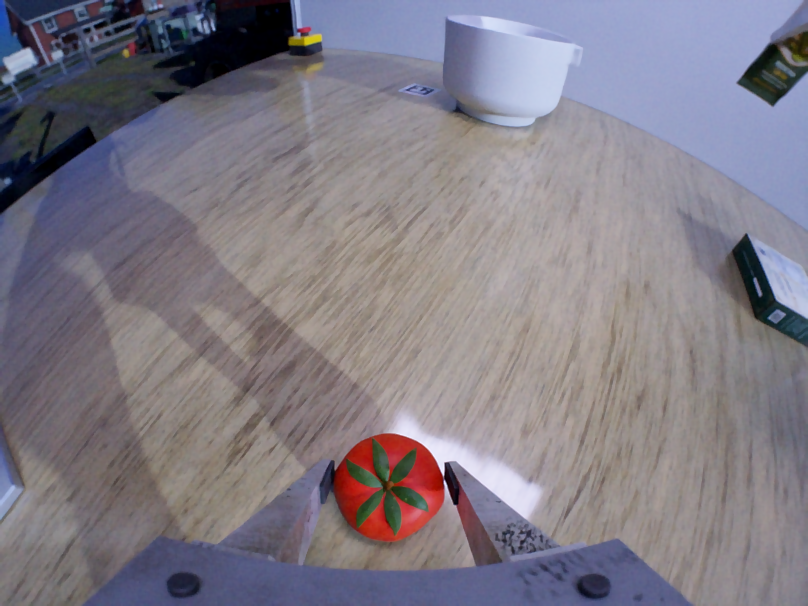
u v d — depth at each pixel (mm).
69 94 4409
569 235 322
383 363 232
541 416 210
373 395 217
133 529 145
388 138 425
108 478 161
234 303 256
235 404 207
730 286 296
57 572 113
